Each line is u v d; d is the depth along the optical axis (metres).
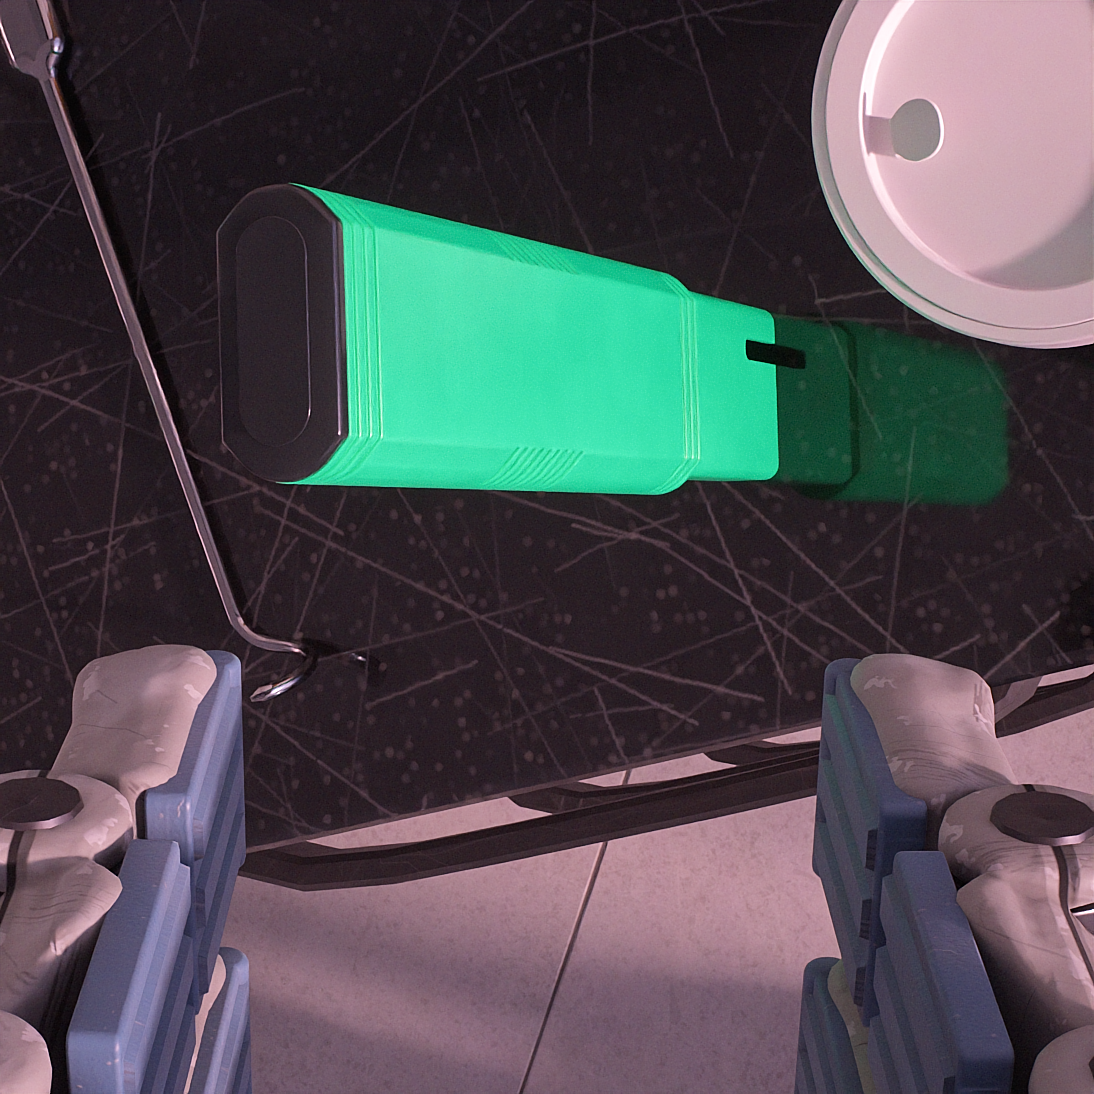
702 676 0.404
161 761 0.205
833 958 0.232
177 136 0.444
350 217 0.272
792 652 0.397
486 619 0.421
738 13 0.398
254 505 0.440
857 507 0.392
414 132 0.424
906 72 0.348
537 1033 1.372
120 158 0.450
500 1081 1.383
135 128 0.448
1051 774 1.243
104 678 0.219
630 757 0.410
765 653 0.399
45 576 0.459
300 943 1.436
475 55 0.418
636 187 0.406
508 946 1.379
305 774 0.437
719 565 0.402
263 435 0.271
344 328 0.269
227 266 0.273
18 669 0.462
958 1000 0.171
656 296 0.348
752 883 1.315
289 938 1.439
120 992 0.175
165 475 0.447
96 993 0.175
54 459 0.458
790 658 0.397
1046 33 0.339
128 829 0.197
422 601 0.426
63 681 0.458
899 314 0.388
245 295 0.271
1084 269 0.338
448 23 0.420
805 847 1.302
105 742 0.209
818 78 0.351
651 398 0.345
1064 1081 0.160
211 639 0.444
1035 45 0.339
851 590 0.393
